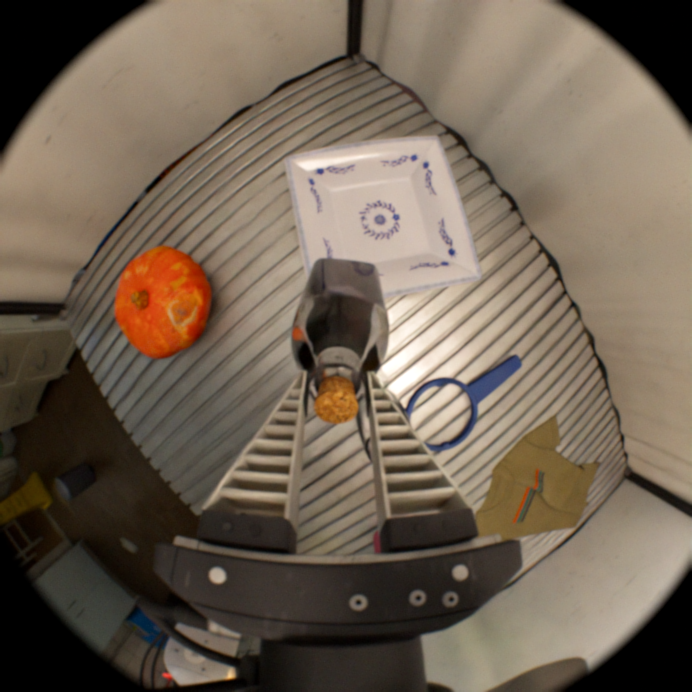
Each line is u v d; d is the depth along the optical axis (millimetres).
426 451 120
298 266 425
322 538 469
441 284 383
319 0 222
